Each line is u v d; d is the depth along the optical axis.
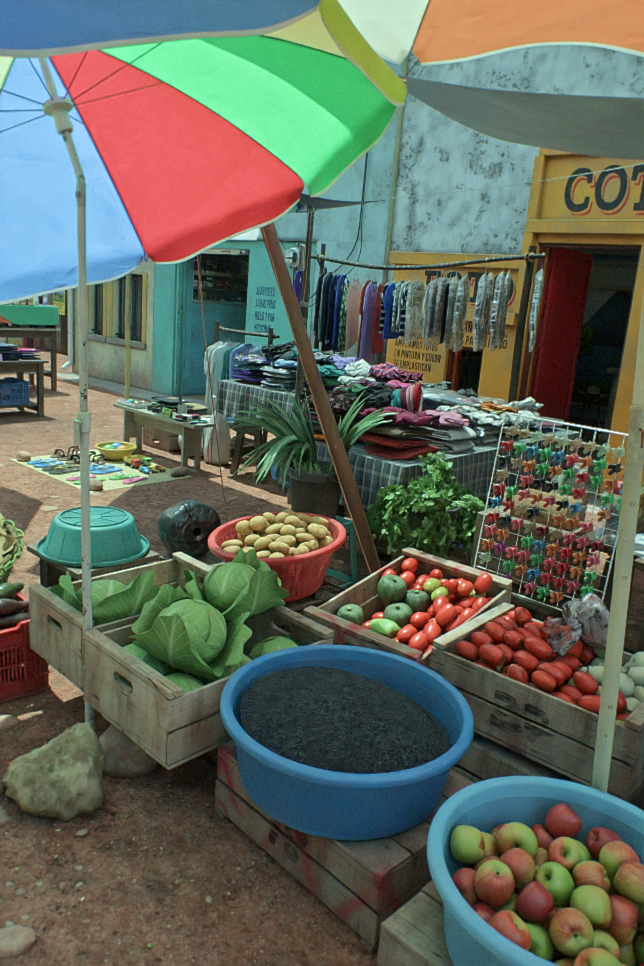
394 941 1.518
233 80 2.089
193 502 3.052
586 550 2.839
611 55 5.652
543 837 1.629
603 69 5.705
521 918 1.424
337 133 2.215
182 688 2.079
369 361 6.154
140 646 2.174
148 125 2.289
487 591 2.744
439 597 2.617
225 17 1.249
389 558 4.374
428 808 1.829
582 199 5.860
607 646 1.619
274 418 3.300
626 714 1.996
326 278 6.111
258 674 2.130
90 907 1.793
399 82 1.863
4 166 2.257
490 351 6.579
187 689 2.082
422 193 6.923
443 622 2.470
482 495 3.915
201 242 2.695
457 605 2.661
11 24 1.109
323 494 3.294
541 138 3.651
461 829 1.546
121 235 2.682
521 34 2.320
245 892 1.874
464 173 6.609
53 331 9.284
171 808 2.154
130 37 1.187
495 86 6.304
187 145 2.375
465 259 6.552
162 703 1.971
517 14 2.266
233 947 1.712
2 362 7.292
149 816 2.113
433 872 1.402
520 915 1.434
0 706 2.581
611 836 1.581
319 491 3.284
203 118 2.293
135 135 2.320
